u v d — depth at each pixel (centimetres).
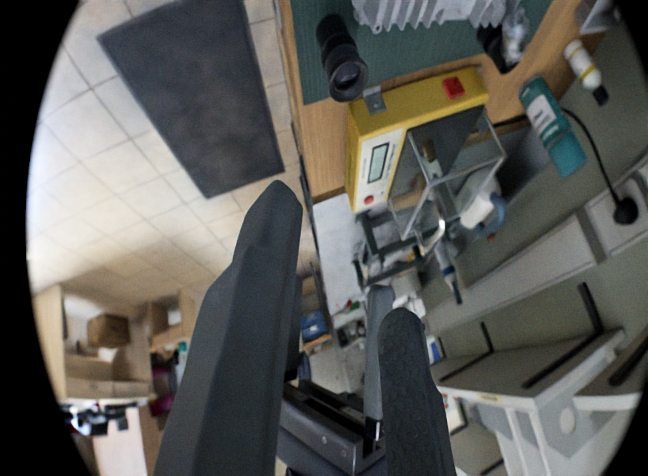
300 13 25.4
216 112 139.3
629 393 30.5
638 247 48.3
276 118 158.7
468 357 130.6
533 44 40.8
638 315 50.0
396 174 45.5
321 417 21.5
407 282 157.4
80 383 188.0
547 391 50.6
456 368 119.4
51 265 171.6
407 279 157.9
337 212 65.2
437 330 159.3
